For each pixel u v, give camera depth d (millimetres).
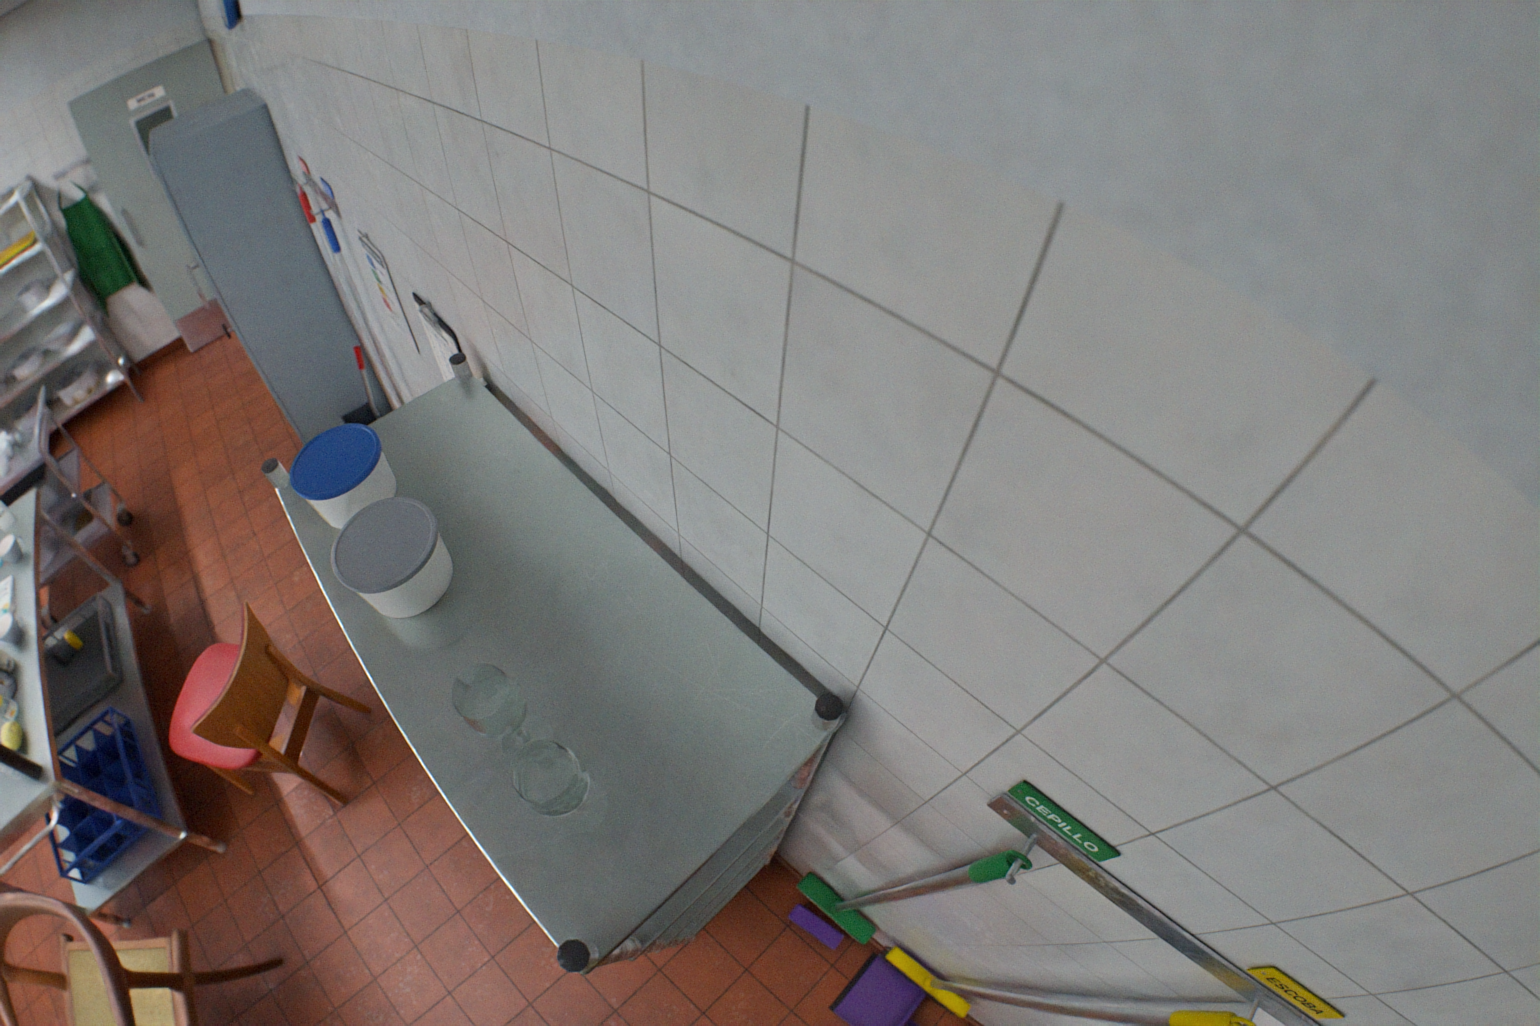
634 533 831
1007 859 559
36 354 2302
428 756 604
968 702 519
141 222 2621
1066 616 377
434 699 648
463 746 618
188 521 2502
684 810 604
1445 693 205
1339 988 346
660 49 338
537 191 545
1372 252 161
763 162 341
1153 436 269
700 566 788
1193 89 176
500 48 450
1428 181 133
